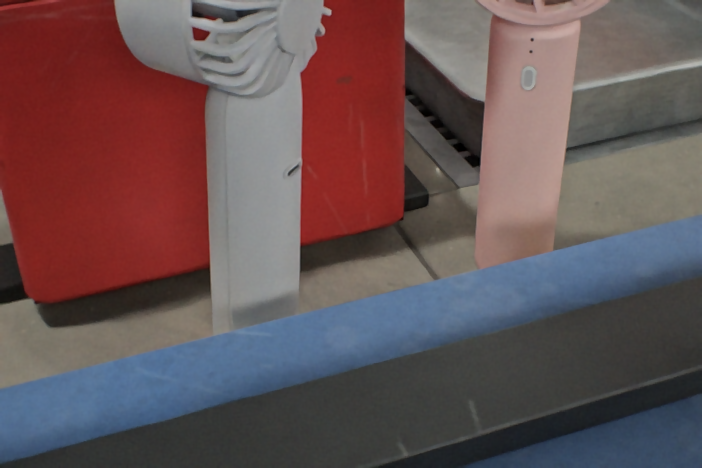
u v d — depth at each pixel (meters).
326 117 0.519
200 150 0.503
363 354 0.351
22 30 0.444
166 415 0.329
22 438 0.322
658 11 0.837
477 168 0.647
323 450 0.298
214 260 0.417
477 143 0.645
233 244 0.404
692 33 0.800
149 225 0.515
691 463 0.307
